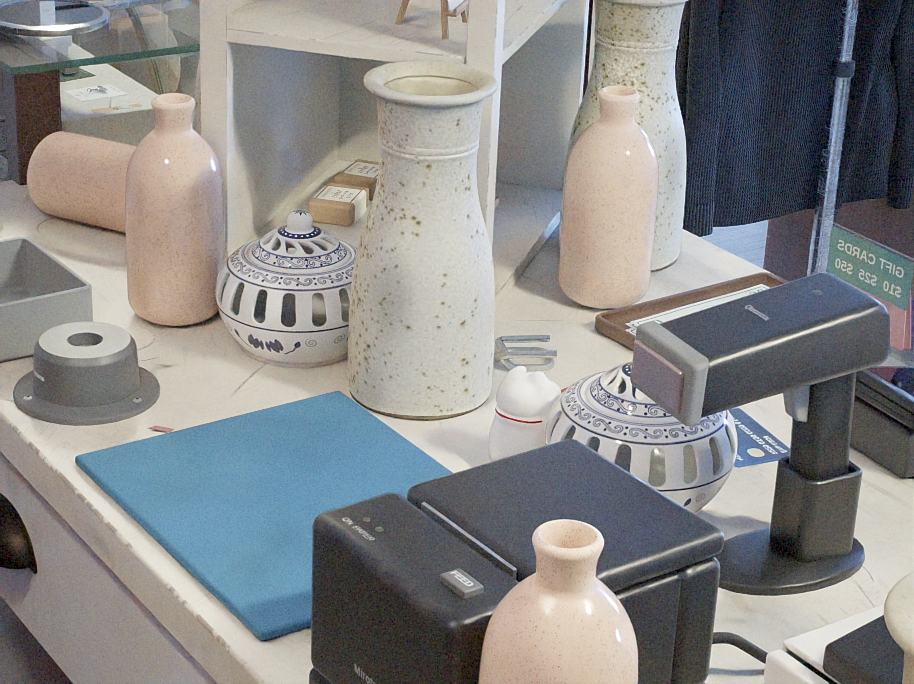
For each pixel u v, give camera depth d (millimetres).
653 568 1066
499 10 1531
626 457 1418
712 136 3123
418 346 1451
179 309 1597
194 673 1274
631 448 1302
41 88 1885
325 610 1100
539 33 1864
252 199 1758
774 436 1477
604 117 1635
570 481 1138
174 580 1255
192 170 1559
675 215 1763
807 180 3317
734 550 1299
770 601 1262
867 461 1448
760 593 1268
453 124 1404
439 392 1469
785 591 1269
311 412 1466
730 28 3061
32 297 1535
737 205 3220
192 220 1569
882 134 3331
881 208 3758
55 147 1794
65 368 1448
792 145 3248
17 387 1490
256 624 1198
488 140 1568
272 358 1549
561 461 1161
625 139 1629
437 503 1109
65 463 1393
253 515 1320
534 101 1892
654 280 1755
